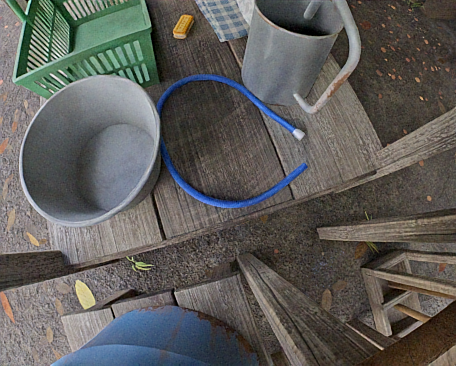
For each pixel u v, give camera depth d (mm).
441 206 671
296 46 301
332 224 590
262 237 653
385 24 889
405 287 505
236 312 369
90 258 389
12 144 723
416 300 541
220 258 638
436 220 236
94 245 395
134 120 429
